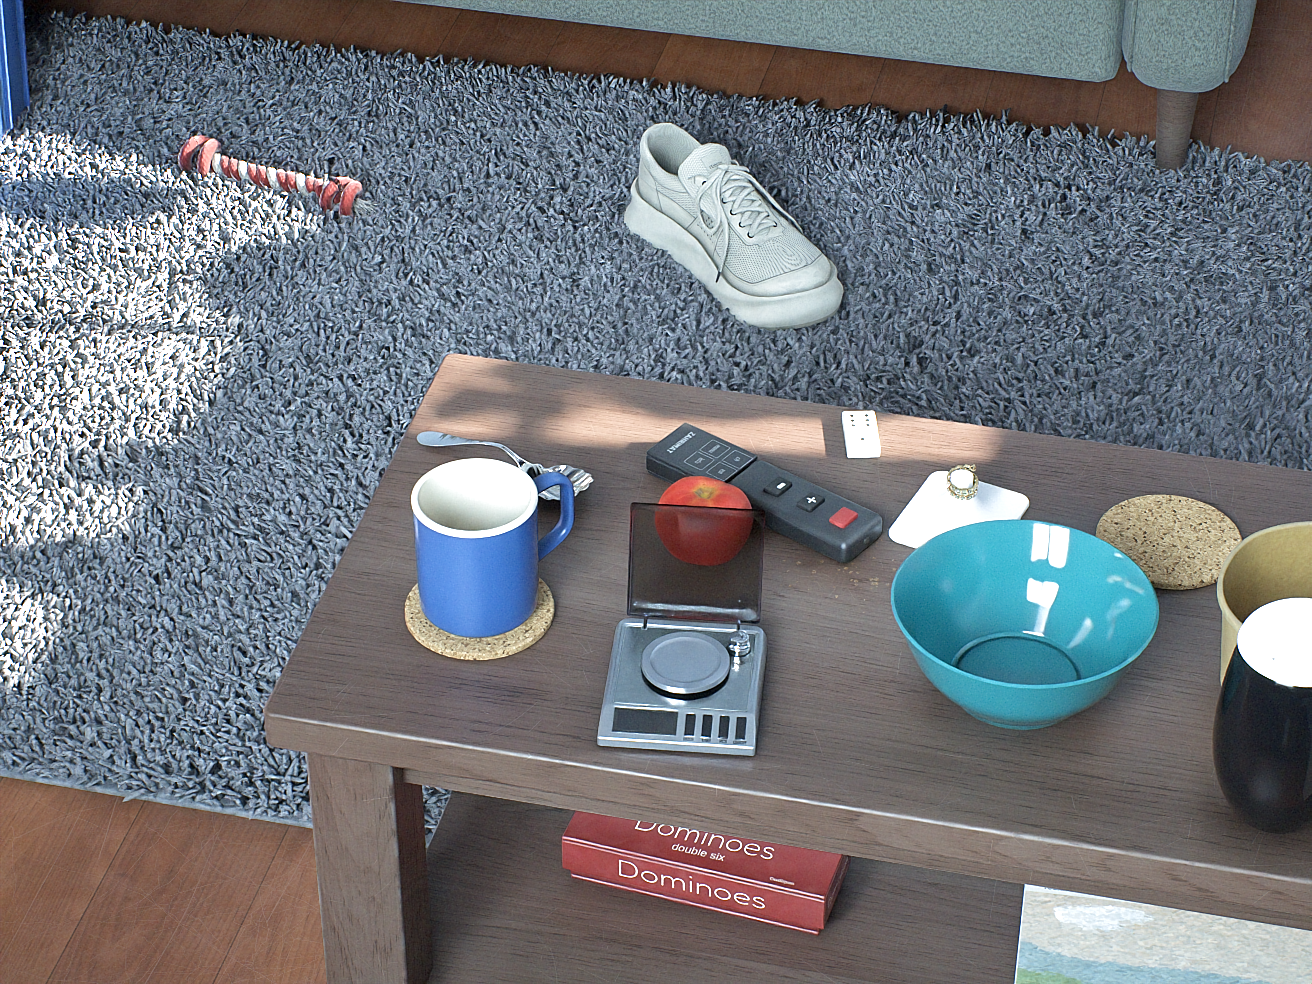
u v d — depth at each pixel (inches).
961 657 80.62
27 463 115.09
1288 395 118.15
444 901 90.07
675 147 127.37
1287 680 72.34
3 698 104.88
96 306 123.88
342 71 138.01
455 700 79.71
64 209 128.56
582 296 123.96
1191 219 128.17
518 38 141.61
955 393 118.58
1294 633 73.45
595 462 87.77
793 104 136.89
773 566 84.04
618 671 79.63
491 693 79.93
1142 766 77.70
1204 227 127.73
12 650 106.66
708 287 123.97
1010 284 124.00
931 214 128.10
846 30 128.61
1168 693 79.89
